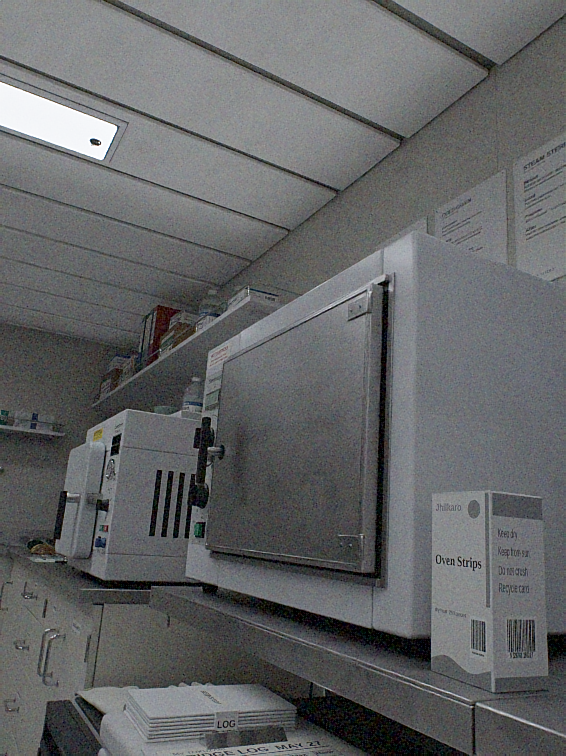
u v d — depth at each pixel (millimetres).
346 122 1560
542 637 509
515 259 1207
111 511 1415
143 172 1845
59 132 1647
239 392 987
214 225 2136
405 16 1254
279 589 809
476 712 444
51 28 1327
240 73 1418
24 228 2258
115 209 2075
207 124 1605
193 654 1412
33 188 1979
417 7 1211
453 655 522
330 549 681
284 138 1640
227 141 1670
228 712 712
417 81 1404
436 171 1482
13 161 1836
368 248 1688
